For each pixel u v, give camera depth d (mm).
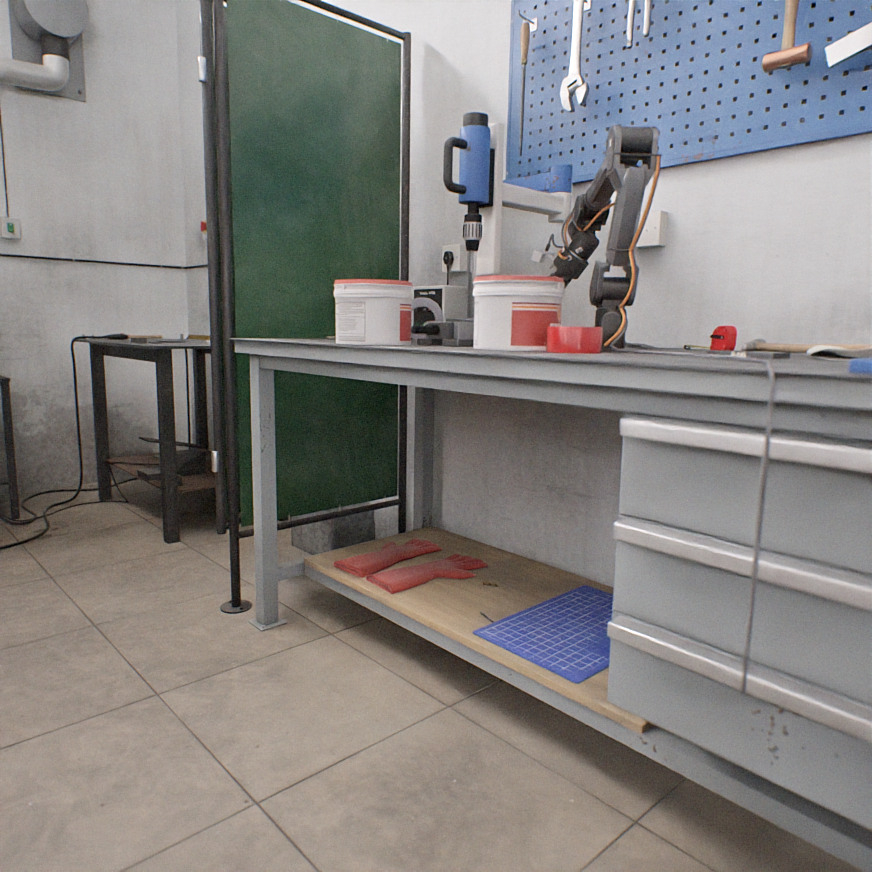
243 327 2033
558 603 1741
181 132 3800
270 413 1920
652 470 1009
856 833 988
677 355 1186
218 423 2012
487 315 1340
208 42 1851
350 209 2235
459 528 2400
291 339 1882
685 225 1683
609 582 1949
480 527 2321
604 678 1378
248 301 2033
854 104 1376
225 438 2065
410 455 2564
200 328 3853
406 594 1789
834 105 1403
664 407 985
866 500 803
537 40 1936
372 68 2223
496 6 2060
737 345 1616
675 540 955
